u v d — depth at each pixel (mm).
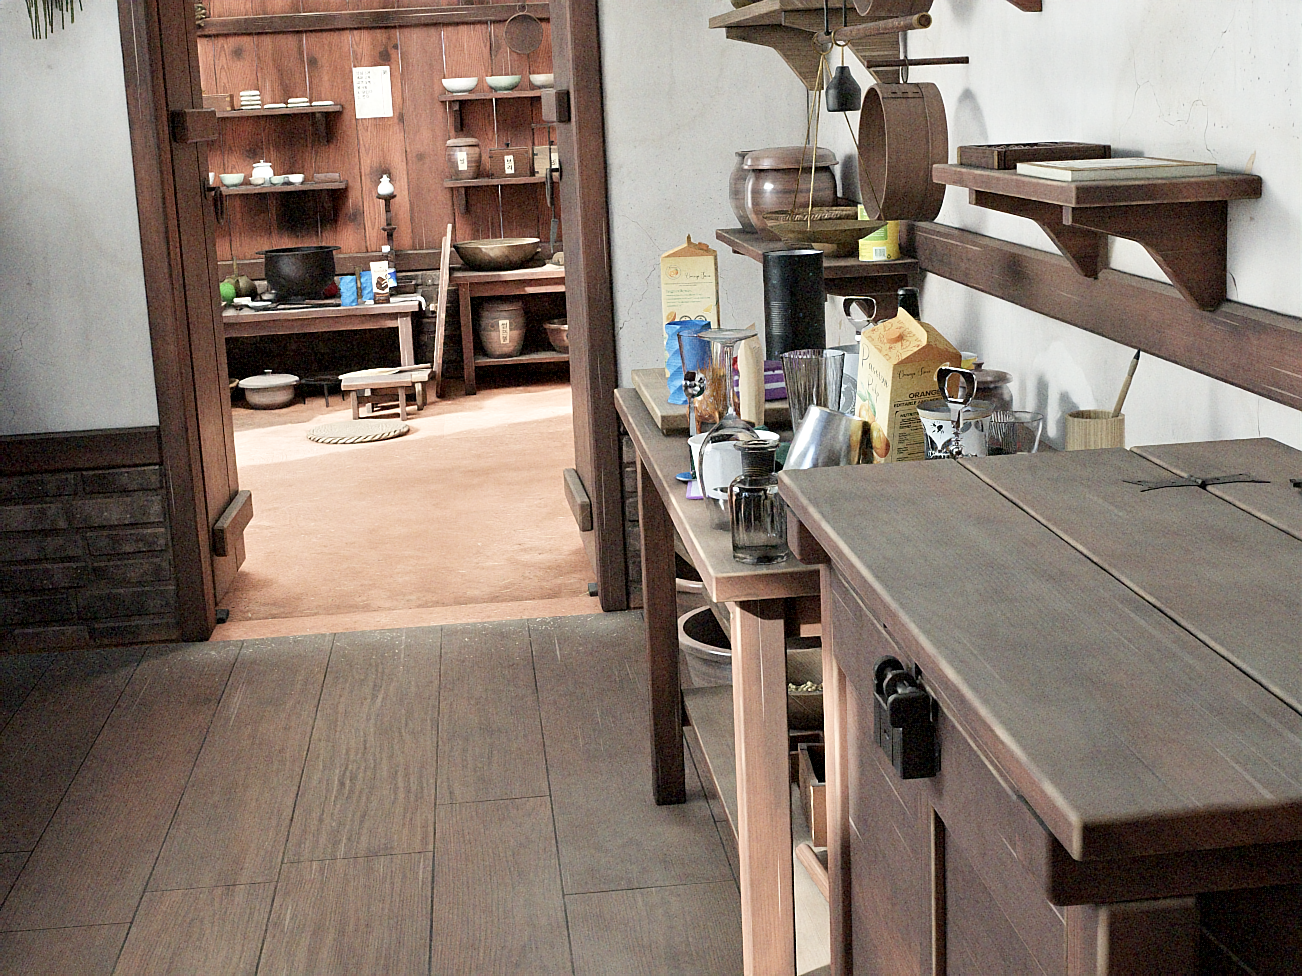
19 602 4301
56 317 4184
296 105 7801
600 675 3973
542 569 4885
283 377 7694
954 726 1252
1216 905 983
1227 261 1986
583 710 3752
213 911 2883
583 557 4991
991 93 2833
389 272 7871
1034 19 2594
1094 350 2441
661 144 4247
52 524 4270
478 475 6144
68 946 2779
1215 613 1227
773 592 1934
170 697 3957
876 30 2265
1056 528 1479
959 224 3074
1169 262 1979
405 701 3861
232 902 2913
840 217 3535
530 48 7979
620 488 4393
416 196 8183
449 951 2712
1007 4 2716
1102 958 970
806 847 2482
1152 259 2208
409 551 5150
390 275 7875
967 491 1624
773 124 4265
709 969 2619
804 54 4043
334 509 5731
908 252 3386
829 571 1681
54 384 4215
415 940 2753
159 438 4256
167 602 4338
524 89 8136
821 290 2943
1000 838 1152
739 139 4264
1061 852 953
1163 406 2206
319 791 3373
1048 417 2662
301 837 3163
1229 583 1296
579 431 4843
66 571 4293
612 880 2933
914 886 1465
